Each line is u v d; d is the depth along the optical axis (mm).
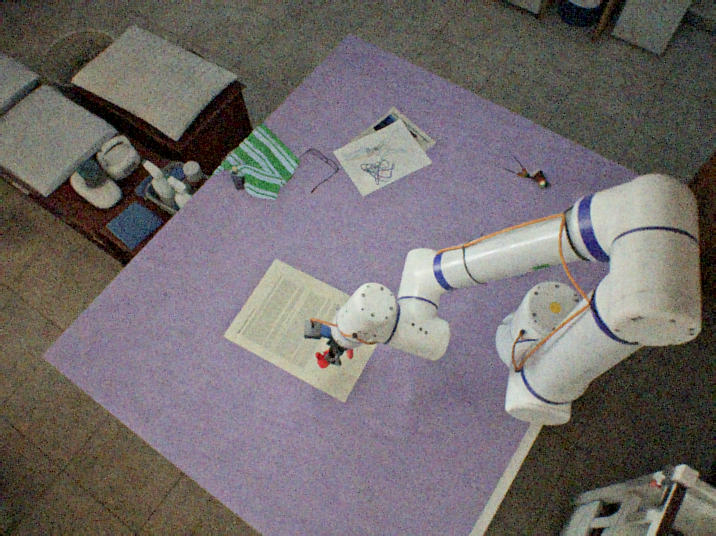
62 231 2915
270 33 3529
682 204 923
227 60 3432
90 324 1771
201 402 1660
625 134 3149
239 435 1617
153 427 1629
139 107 2565
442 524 1508
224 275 1842
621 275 909
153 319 1777
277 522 1515
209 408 1652
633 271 892
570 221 1063
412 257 1405
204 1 3669
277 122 2119
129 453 2423
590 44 3459
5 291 2768
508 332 1651
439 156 2041
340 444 1603
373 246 1882
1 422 2485
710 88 3295
